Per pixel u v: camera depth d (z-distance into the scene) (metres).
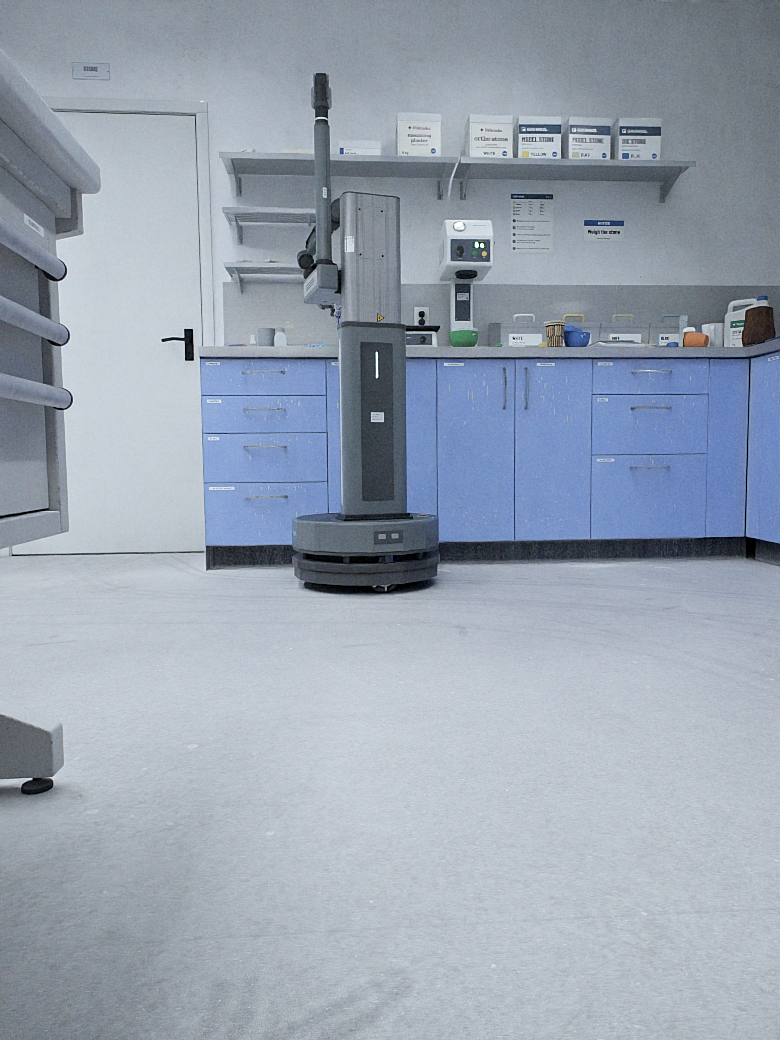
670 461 3.123
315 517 2.633
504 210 3.611
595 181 3.632
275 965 0.658
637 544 3.215
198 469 3.599
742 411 3.129
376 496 2.507
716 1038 0.573
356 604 2.291
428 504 3.062
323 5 3.479
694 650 1.713
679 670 1.553
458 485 3.065
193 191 3.501
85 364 3.524
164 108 3.451
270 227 3.537
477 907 0.739
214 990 0.628
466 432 3.051
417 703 1.356
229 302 3.544
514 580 2.718
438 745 1.156
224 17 3.452
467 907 0.740
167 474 3.590
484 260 3.232
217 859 0.833
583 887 0.773
